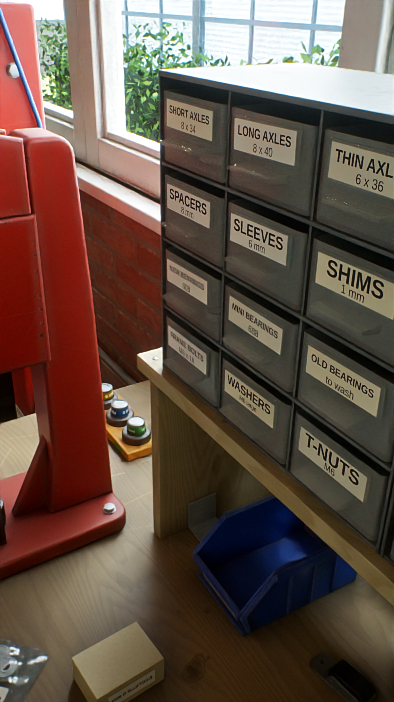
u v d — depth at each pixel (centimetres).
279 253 46.7
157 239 123.6
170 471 77.4
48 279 68.3
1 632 69.5
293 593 70.7
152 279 129.8
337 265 41.9
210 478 81.7
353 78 51.1
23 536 78.6
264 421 53.8
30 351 70.2
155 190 125.4
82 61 138.6
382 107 38.1
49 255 67.2
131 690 62.4
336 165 39.9
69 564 77.8
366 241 40.2
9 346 68.6
